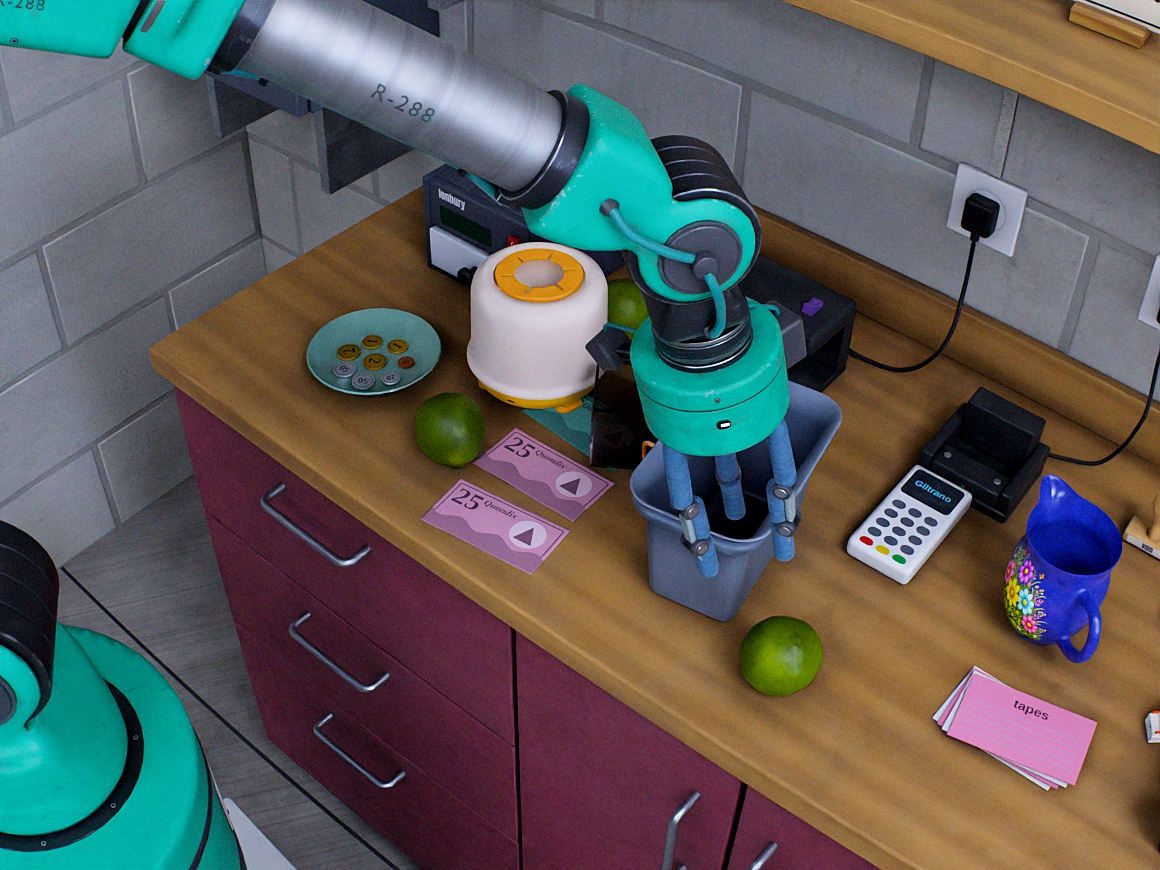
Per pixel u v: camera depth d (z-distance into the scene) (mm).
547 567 1236
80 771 942
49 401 2192
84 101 1968
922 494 1278
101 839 962
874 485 1322
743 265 769
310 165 2198
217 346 1476
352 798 1884
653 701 1123
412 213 1681
